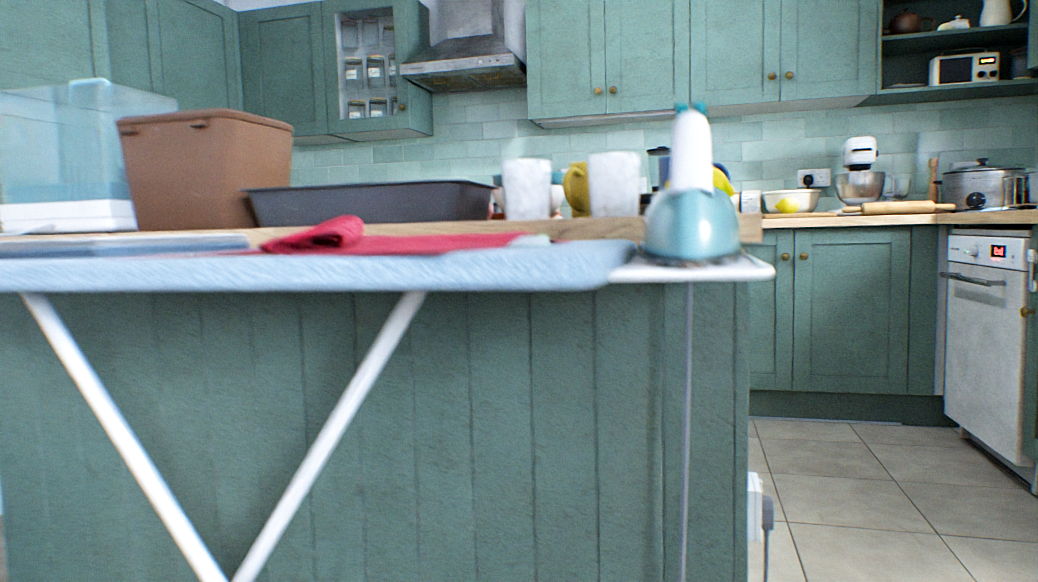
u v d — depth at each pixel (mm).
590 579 963
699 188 554
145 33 3052
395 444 1026
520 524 984
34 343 1198
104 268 597
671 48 3098
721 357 885
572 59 3222
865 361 2779
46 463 1218
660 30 3103
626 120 3411
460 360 984
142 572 1183
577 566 967
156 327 1126
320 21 3543
